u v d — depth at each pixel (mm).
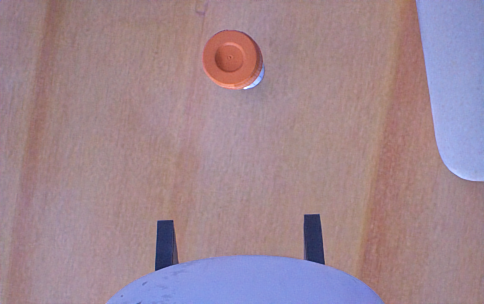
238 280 258
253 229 416
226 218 416
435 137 412
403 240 415
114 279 418
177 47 411
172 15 410
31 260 418
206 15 410
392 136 412
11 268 418
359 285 270
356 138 413
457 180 413
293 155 414
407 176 413
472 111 392
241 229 416
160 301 257
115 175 415
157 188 415
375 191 414
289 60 411
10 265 418
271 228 416
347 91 411
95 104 413
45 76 413
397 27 409
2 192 416
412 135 412
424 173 413
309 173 414
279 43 411
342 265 416
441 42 395
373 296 271
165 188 415
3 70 413
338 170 414
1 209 417
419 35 410
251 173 414
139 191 415
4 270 418
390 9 409
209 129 413
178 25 411
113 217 416
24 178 416
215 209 415
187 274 262
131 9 410
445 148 401
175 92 413
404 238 415
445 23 393
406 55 410
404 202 414
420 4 400
